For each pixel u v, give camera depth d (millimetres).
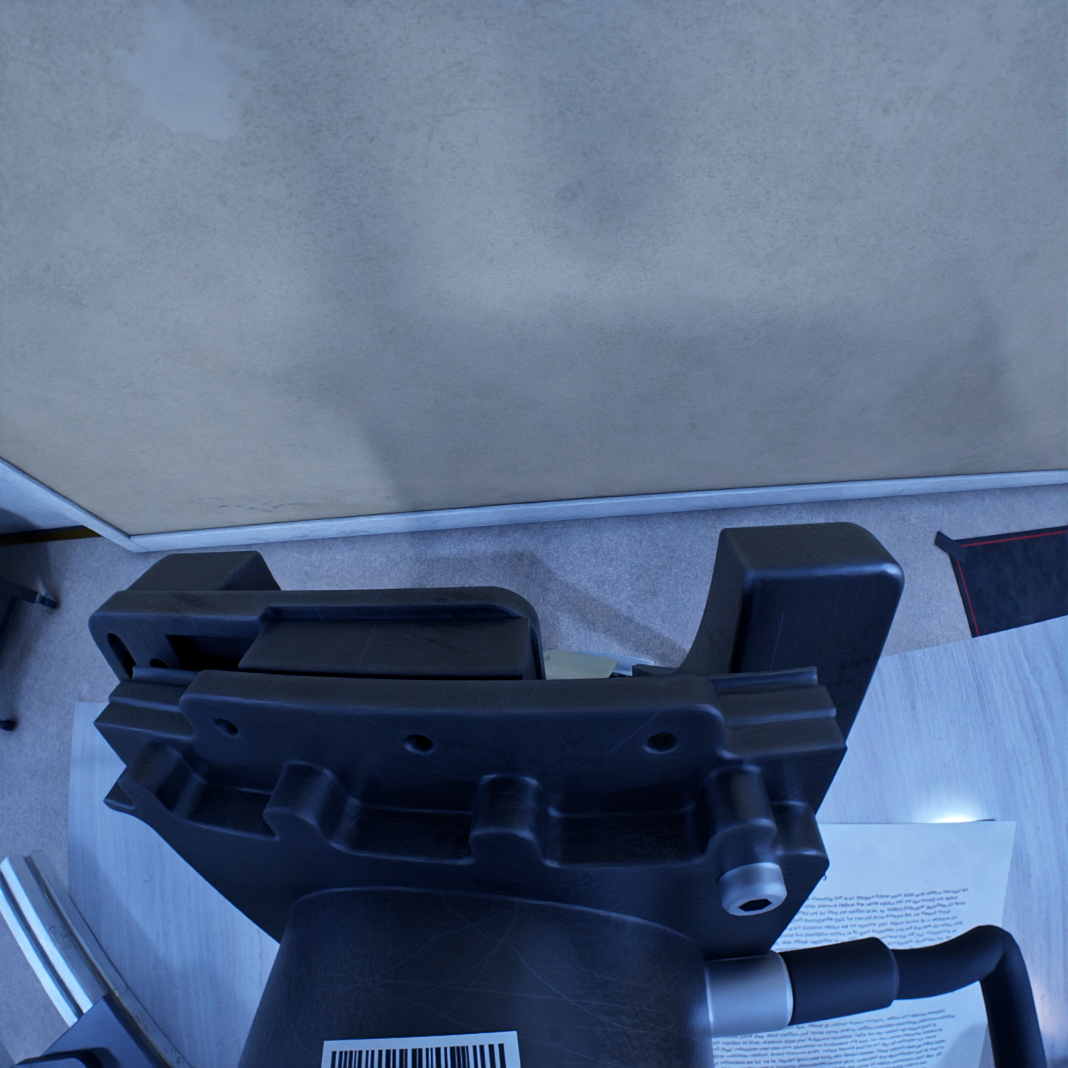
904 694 262
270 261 505
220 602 55
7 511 1104
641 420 883
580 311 633
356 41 310
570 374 754
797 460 1060
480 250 532
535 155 428
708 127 401
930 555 1196
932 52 301
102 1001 167
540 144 418
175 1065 174
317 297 566
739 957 54
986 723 252
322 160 406
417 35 313
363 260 526
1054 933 196
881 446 1017
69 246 418
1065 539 1200
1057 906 202
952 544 1201
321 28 295
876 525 1230
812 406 863
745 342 700
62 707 1054
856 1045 186
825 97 361
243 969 209
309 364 675
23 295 455
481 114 385
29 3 206
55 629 1133
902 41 298
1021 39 267
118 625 55
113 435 753
